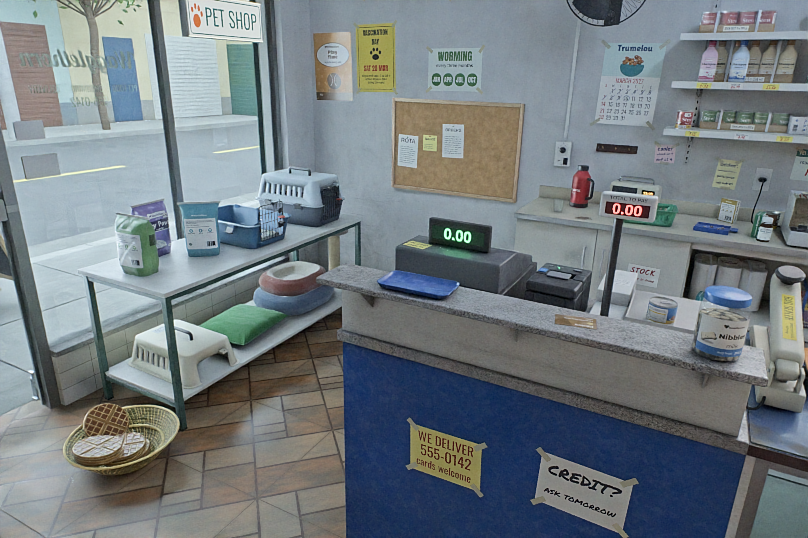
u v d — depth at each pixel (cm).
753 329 151.7
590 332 115.3
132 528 206.0
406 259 167.4
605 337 113.3
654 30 291.0
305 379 306.0
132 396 287.1
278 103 378.9
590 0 277.8
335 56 383.5
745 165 289.0
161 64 295.7
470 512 153.3
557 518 140.4
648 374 119.0
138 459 223.1
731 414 113.4
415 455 156.9
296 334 357.4
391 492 165.5
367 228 411.8
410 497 162.4
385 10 357.2
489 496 148.6
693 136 275.8
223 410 276.9
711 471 118.6
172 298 241.9
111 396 284.2
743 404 111.8
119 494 222.0
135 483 227.9
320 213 335.7
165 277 253.4
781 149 280.0
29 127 246.5
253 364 320.2
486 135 347.6
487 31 330.9
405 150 377.1
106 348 292.3
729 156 291.1
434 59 350.8
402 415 155.0
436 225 168.9
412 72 360.4
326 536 204.0
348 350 157.6
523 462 140.4
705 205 300.0
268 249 295.7
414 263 166.4
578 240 292.2
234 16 323.4
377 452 163.6
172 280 250.1
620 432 125.8
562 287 155.1
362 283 138.9
